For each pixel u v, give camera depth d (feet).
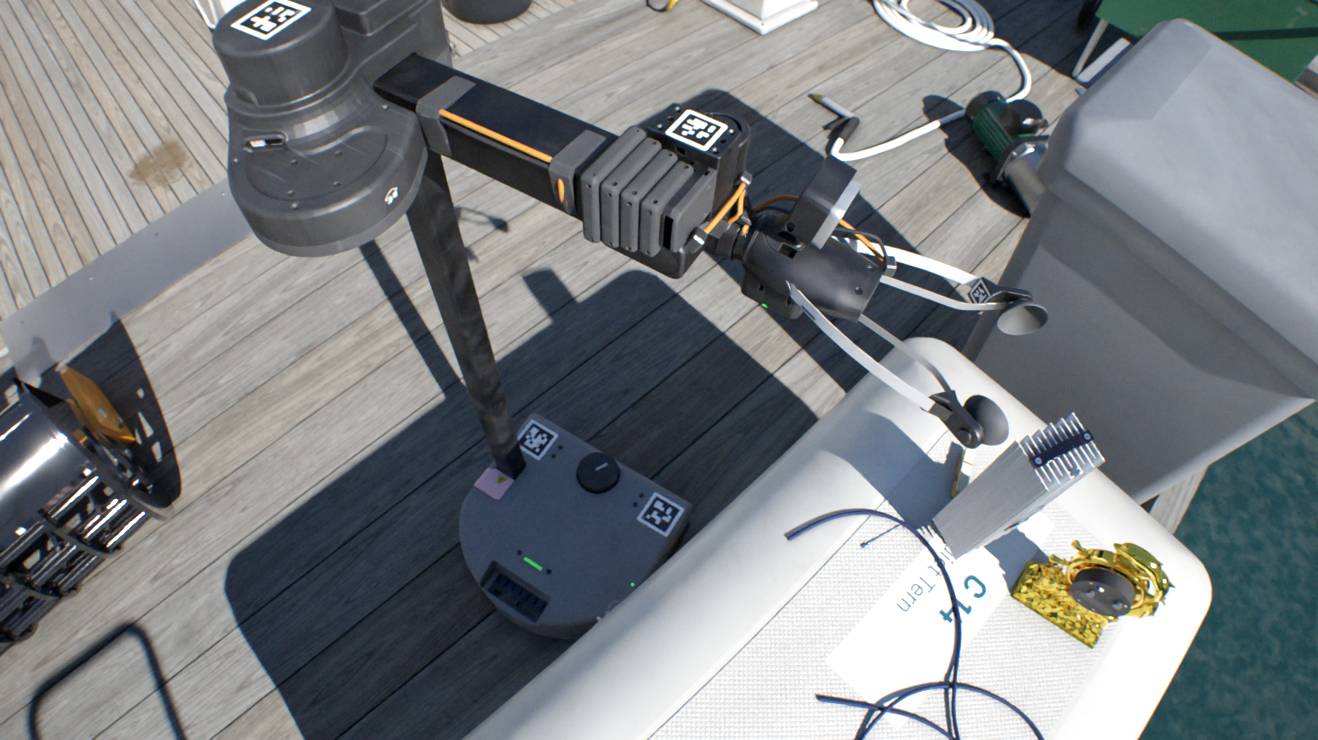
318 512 4.459
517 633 4.144
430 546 4.390
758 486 2.709
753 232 1.759
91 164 6.091
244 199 1.376
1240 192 2.231
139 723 3.676
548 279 5.494
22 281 5.332
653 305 5.407
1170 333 2.629
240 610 4.092
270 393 4.888
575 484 4.094
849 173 1.563
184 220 5.702
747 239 1.764
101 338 5.064
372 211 1.440
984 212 6.108
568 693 2.222
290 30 1.344
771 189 6.095
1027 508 1.922
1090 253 2.730
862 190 6.150
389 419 4.830
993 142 6.179
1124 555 1.894
